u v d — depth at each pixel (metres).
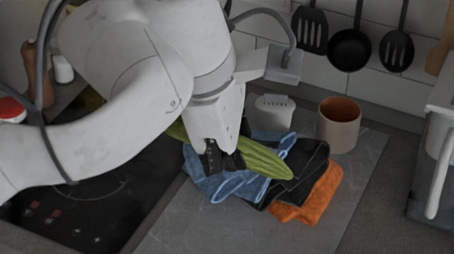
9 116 1.444
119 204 1.349
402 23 1.366
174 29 0.714
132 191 1.373
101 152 0.655
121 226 1.311
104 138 0.648
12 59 1.971
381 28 1.437
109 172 1.408
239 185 1.345
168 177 1.401
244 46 1.604
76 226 1.309
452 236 1.314
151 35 0.689
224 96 0.820
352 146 1.453
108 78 0.675
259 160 0.963
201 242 1.291
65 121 1.513
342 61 1.459
